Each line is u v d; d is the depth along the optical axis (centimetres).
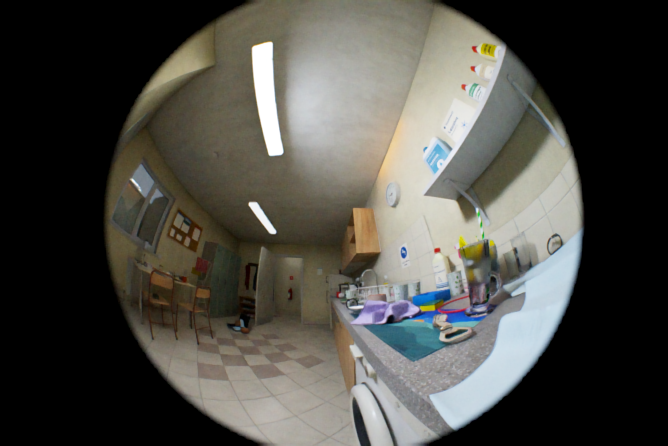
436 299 37.9
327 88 84.3
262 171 163.8
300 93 85.5
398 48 43.3
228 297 232.2
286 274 489.8
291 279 483.1
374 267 186.4
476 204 41.8
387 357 11.8
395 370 8.2
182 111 44.1
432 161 55.7
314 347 153.7
